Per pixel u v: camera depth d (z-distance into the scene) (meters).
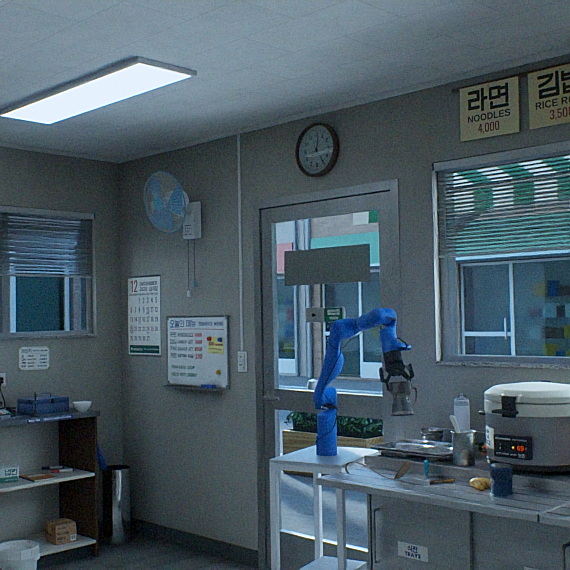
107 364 6.020
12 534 5.428
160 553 5.424
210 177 5.438
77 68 3.916
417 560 3.632
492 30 3.492
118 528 5.671
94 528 5.373
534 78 3.823
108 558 5.332
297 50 3.709
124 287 6.095
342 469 3.741
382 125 4.457
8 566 4.649
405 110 4.353
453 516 3.508
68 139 5.455
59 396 5.446
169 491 5.693
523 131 3.879
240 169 5.234
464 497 3.145
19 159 5.590
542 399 3.254
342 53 3.763
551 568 3.224
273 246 5.057
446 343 4.220
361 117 4.559
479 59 3.889
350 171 4.608
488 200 4.015
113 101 4.423
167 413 5.720
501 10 3.262
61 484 5.660
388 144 4.427
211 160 5.433
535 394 3.275
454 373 4.123
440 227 4.228
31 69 3.918
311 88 4.334
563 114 3.722
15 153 5.571
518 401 3.271
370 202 4.521
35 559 4.722
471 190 4.082
